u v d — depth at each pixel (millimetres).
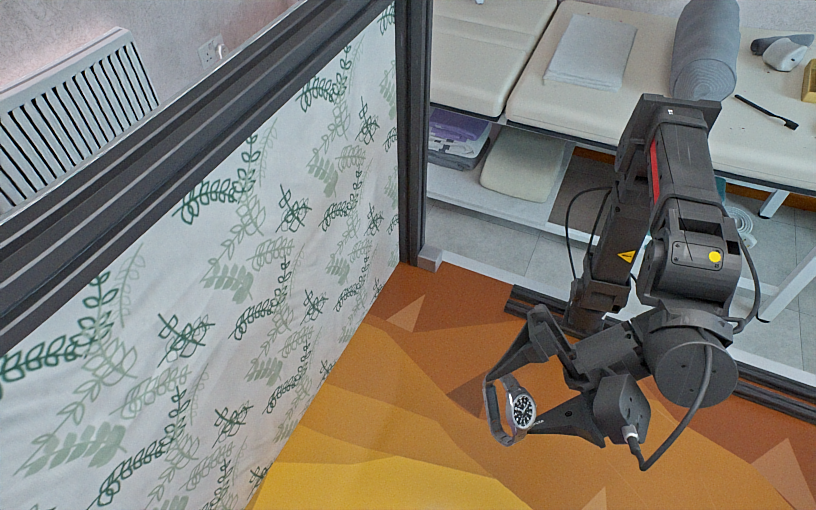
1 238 328
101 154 381
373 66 720
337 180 728
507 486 820
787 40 1692
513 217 2037
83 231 339
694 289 496
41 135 1586
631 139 684
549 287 1072
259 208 578
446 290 1060
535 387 927
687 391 461
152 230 447
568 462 845
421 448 856
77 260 350
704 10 1662
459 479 826
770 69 1721
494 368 586
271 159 570
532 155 2143
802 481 839
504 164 2099
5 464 401
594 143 1626
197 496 658
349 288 897
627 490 819
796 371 959
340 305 884
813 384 945
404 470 834
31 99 1537
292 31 510
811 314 1952
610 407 465
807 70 1675
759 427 888
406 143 884
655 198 581
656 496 815
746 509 809
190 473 626
